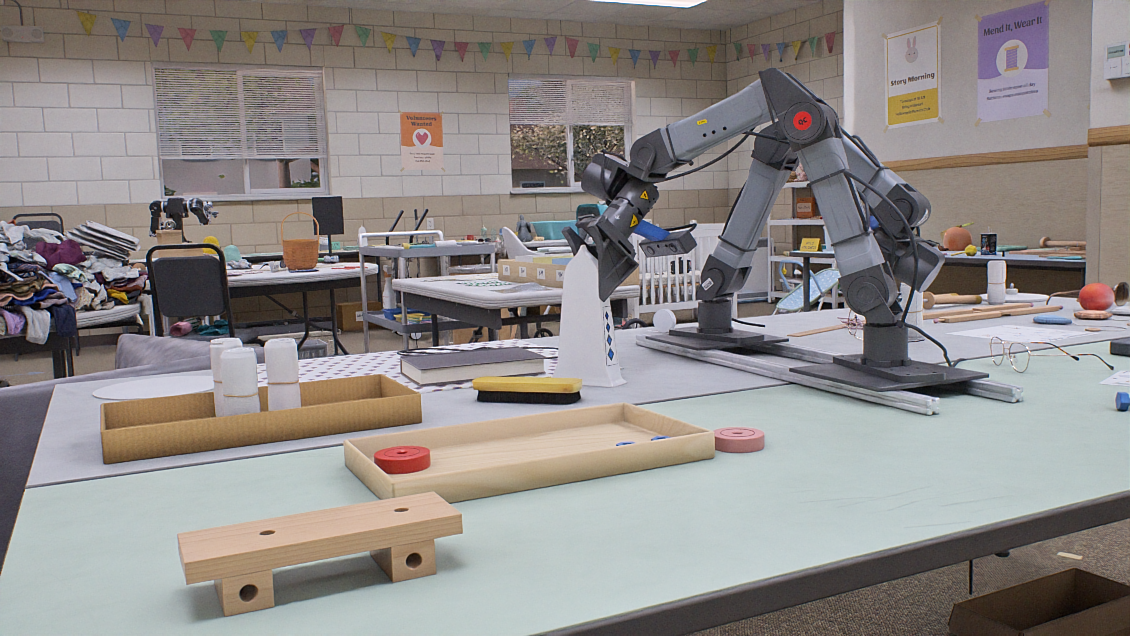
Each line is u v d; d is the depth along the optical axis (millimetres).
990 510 834
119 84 8189
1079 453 1008
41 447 1205
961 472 953
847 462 1004
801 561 730
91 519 899
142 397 1518
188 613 673
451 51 9446
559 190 10039
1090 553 2704
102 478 1058
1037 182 4885
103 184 8196
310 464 1074
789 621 2331
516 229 9308
